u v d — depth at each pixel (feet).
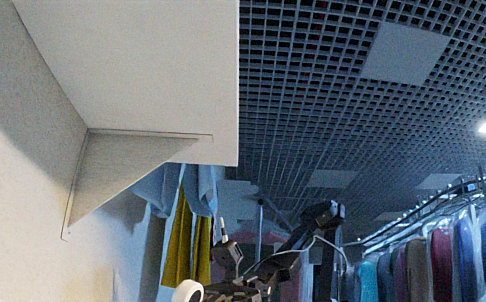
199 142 1.644
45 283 1.128
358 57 7.377
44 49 1.056
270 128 10.578
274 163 12.871
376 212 18.509
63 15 0.911
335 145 11.315
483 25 5.576
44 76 1.139
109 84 1.260
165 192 2.252
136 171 1.519
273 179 14.322
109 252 1.910
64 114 1.344
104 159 1.547
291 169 13.277
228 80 1.213
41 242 1.140
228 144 1.664
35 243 1.092
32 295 1.010
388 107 9.081
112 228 1.978
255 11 9.037
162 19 0.951
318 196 16.262
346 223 20.766
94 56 1.105
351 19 8.905
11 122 0.944
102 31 0.992
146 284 2.717
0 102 0.867
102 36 1.013
